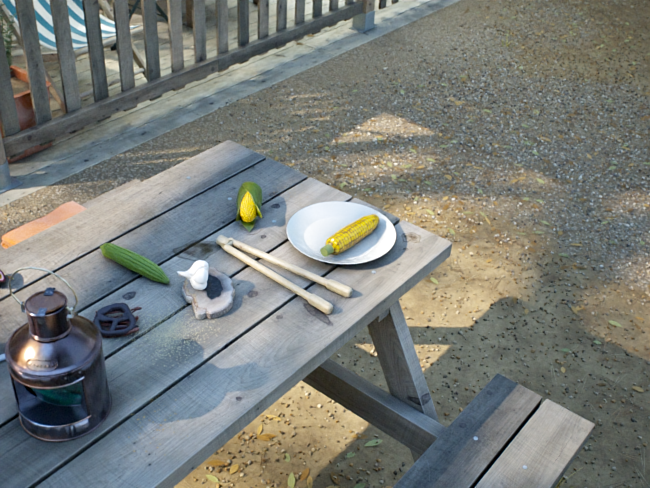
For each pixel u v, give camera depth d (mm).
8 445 1329
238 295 1670
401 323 1833
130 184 2571
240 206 1863
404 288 1745
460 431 1791
